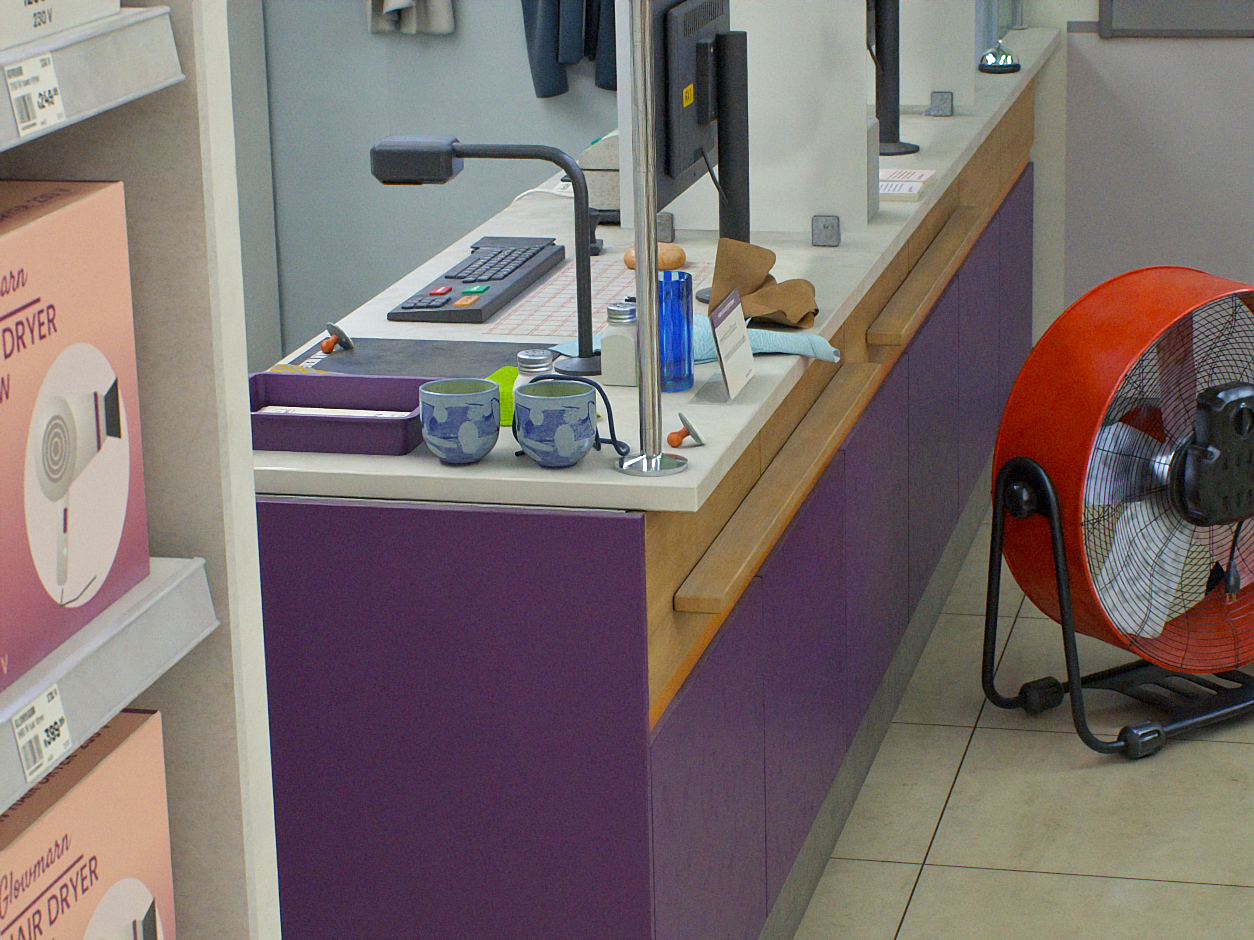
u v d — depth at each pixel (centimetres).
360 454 342.9
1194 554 608.5
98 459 183.5
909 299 489.8
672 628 344.9
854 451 463.1
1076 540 488.9
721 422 352.7
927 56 562.7
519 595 333.2
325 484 337.3
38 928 177.5
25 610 174.1
